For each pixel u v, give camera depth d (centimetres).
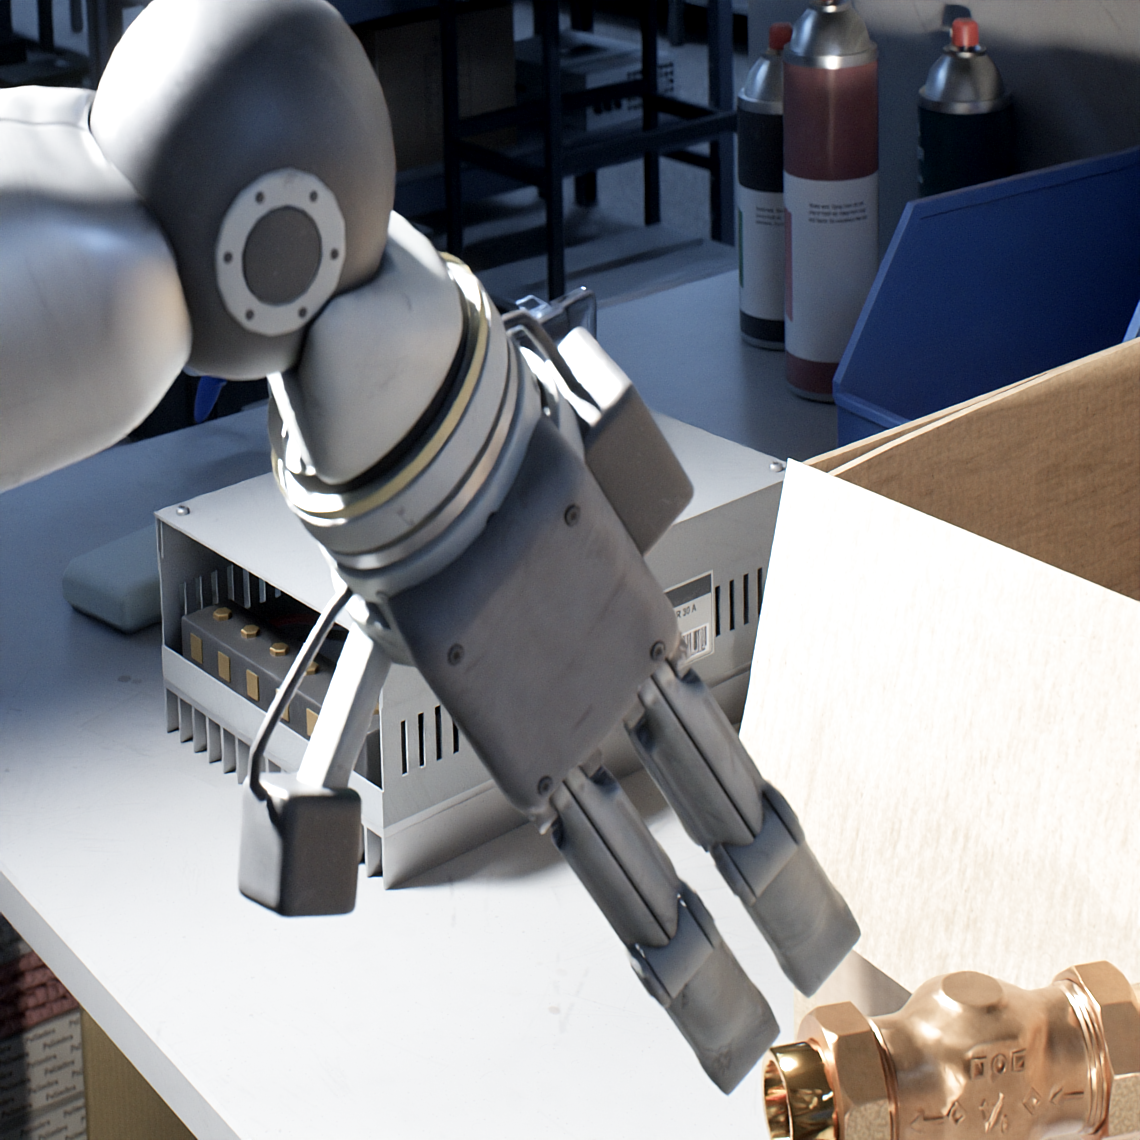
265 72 52.9
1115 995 73.2
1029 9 169.4
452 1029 102.5
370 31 563.1
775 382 172.9
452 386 56.7
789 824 61.7
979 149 167.7
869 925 87.2
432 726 113.7
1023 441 100.8
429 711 113.5
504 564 56.8
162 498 160.4
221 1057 101.8
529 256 619.6
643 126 576.9
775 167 176.7
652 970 62.6
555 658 57.9
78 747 128.5
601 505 57.5
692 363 177.8
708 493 124.9
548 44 507.8
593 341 61.7
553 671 58.0
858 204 165.9
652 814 117.9
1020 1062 71.9
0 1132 223.2
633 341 183.3
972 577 85.6
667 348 181.3
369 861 114.2
